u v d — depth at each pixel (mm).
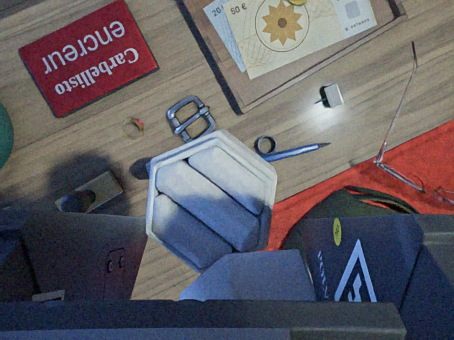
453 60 425
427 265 63
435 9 418
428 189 433
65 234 79
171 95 412
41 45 386
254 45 402
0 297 58
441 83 427
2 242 62
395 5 400
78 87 392
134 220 137
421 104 428
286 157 419
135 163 417
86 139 412
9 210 66
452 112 430
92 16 386
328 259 120
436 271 61
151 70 395
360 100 424
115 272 115
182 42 407
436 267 61
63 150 412
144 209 422
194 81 412
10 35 398
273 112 420
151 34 405
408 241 69
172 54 408
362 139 428
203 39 391
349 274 99
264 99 400
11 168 411
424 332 64
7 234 63
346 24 405
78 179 415
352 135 427
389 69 422
